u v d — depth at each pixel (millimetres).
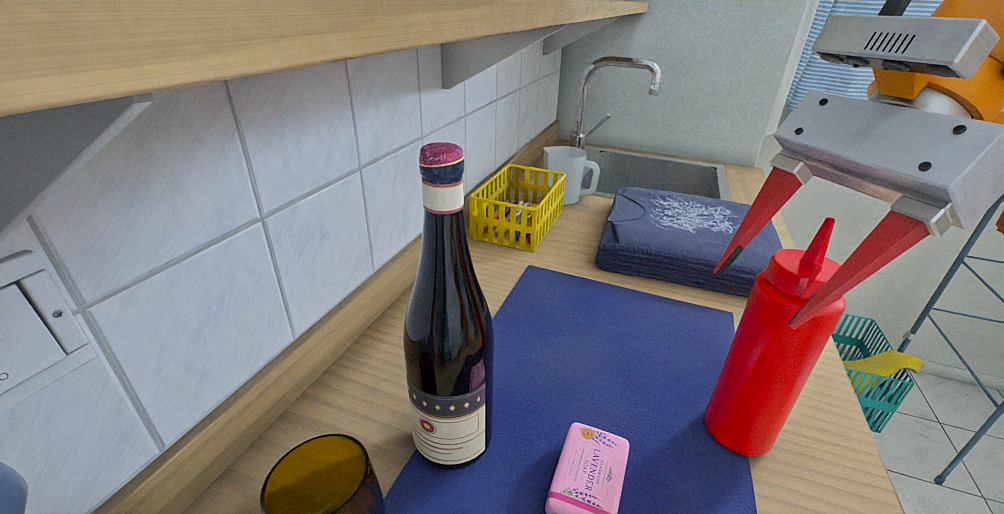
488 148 920
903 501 1361
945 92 295
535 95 1152
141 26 98
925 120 293
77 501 314
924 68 265
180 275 351
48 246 269
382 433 462
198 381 386
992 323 1686
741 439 439
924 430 1595
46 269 271
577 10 464
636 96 1296
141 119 302
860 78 1376
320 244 499
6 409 259
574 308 655
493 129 924
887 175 303
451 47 651
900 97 309
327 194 493
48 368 274
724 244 728
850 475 440
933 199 288
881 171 304
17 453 276
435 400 368
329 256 518
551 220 880
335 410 484
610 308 659
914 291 1726
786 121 368
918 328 1672
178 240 344
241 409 422
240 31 119
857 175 329
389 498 399
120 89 96
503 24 288
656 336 608
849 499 419
